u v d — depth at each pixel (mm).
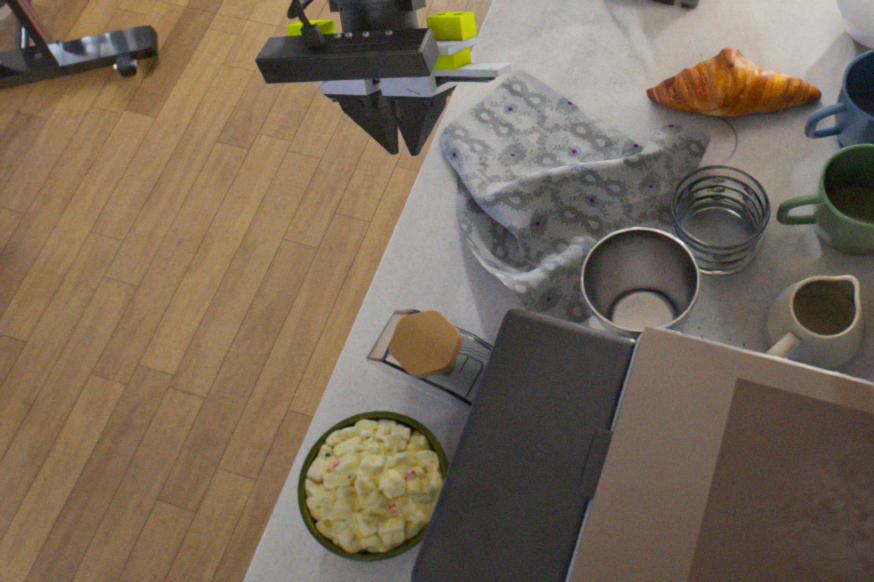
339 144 2107
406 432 898
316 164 2089
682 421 627
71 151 2155
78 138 2170
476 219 1046
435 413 956
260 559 906
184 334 1933
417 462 885
